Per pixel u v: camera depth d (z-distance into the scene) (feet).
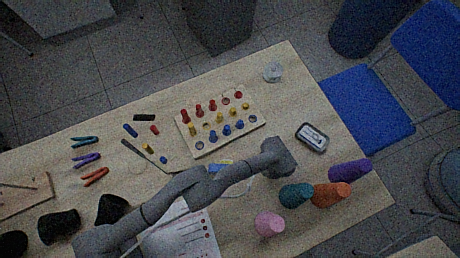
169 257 2.590
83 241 1.560
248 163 2.068
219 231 2.671
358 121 4.073
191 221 2.701
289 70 3.307
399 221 5.003
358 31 5.401
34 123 5.660
